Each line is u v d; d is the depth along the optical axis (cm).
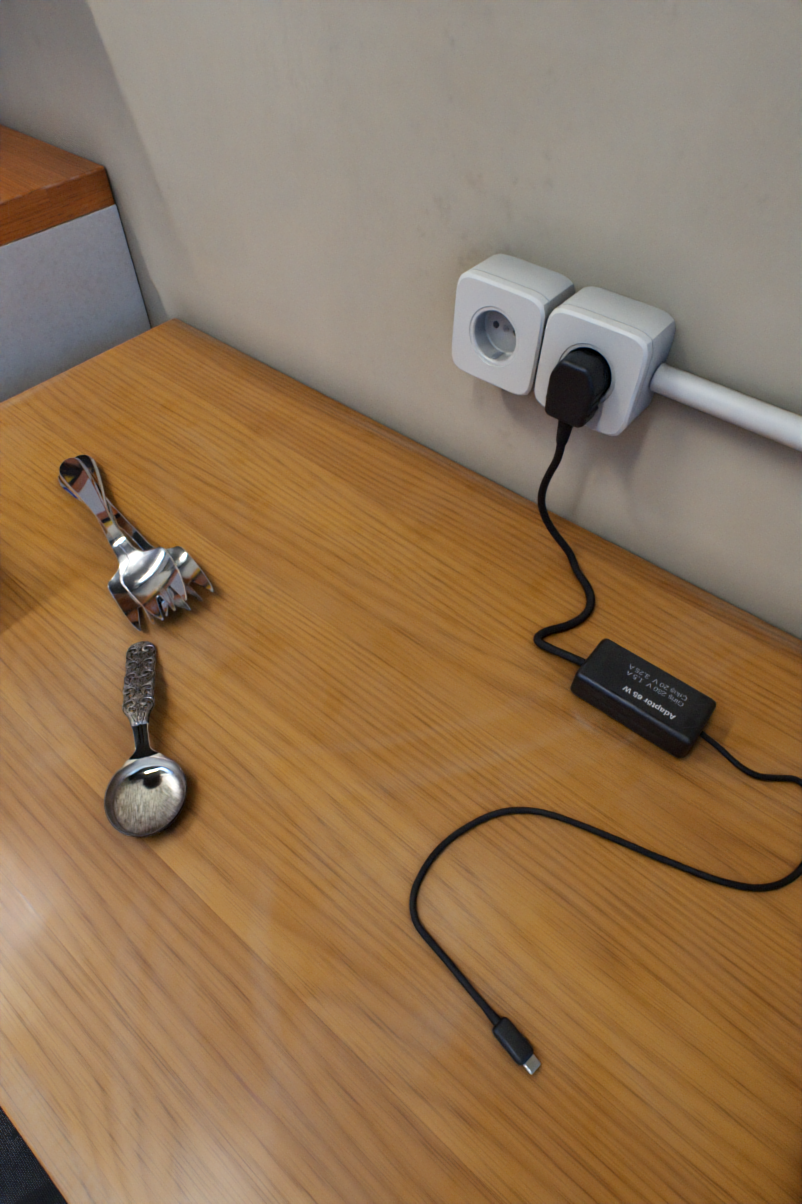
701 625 56.9
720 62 37.3
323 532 63.4
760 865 44.6
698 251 43.7
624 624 56.9
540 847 45.2
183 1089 36.8
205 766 48.6
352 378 72.9
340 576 60.0
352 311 66.8
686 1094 36.9
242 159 64.1
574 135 44.3
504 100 45.8
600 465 58.9
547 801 47.2
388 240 58.9
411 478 68.2
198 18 57.6
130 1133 35.6
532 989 40.0
